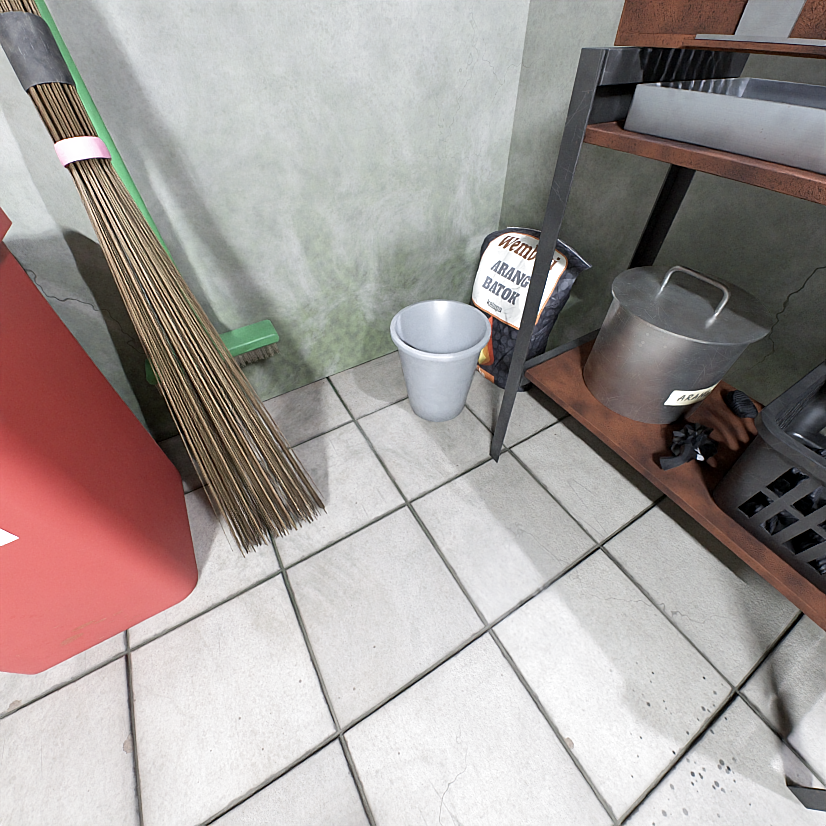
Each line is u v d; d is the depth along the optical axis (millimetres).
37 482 328
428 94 638
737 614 544
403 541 642
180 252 601
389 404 876
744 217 490
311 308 795
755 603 554
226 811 418
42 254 510
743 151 261
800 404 382
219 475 571
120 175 468
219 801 421
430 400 762
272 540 653
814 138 227
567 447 772
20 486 316
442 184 764
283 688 500
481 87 675
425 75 616
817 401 423
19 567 368
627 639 529
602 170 635
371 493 708
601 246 695
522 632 540
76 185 370
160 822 408
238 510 583
